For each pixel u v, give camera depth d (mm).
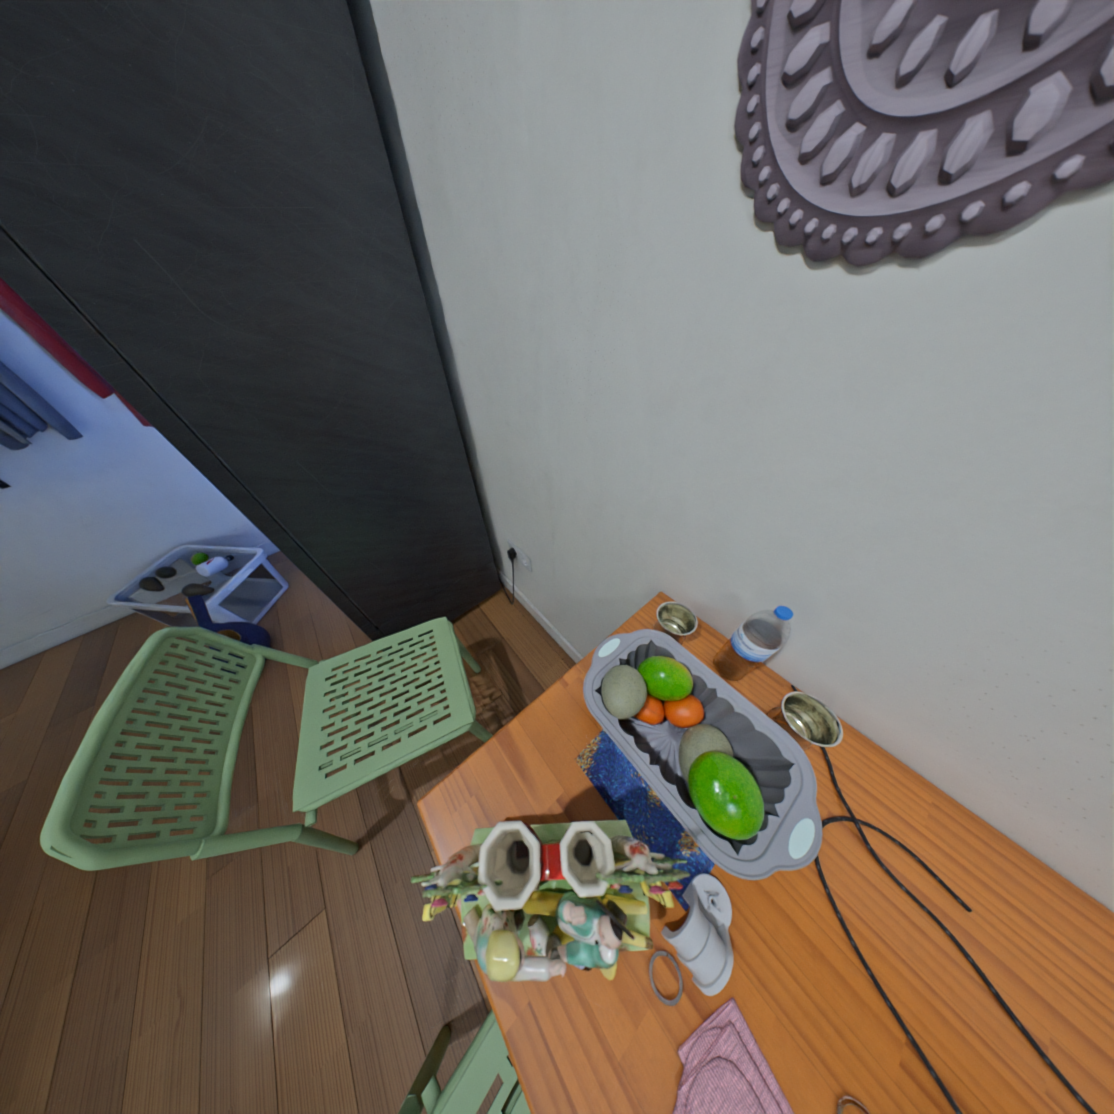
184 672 623
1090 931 291
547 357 543
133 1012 735
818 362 275
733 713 379
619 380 449
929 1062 249
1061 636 243
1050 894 308
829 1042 260
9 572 1310
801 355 282
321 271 571
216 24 396
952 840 339
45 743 1191
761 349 303
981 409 221
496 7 339
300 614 1555
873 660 362
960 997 271
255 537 1810
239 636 1344
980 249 193
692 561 509
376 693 802
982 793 340
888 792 371
